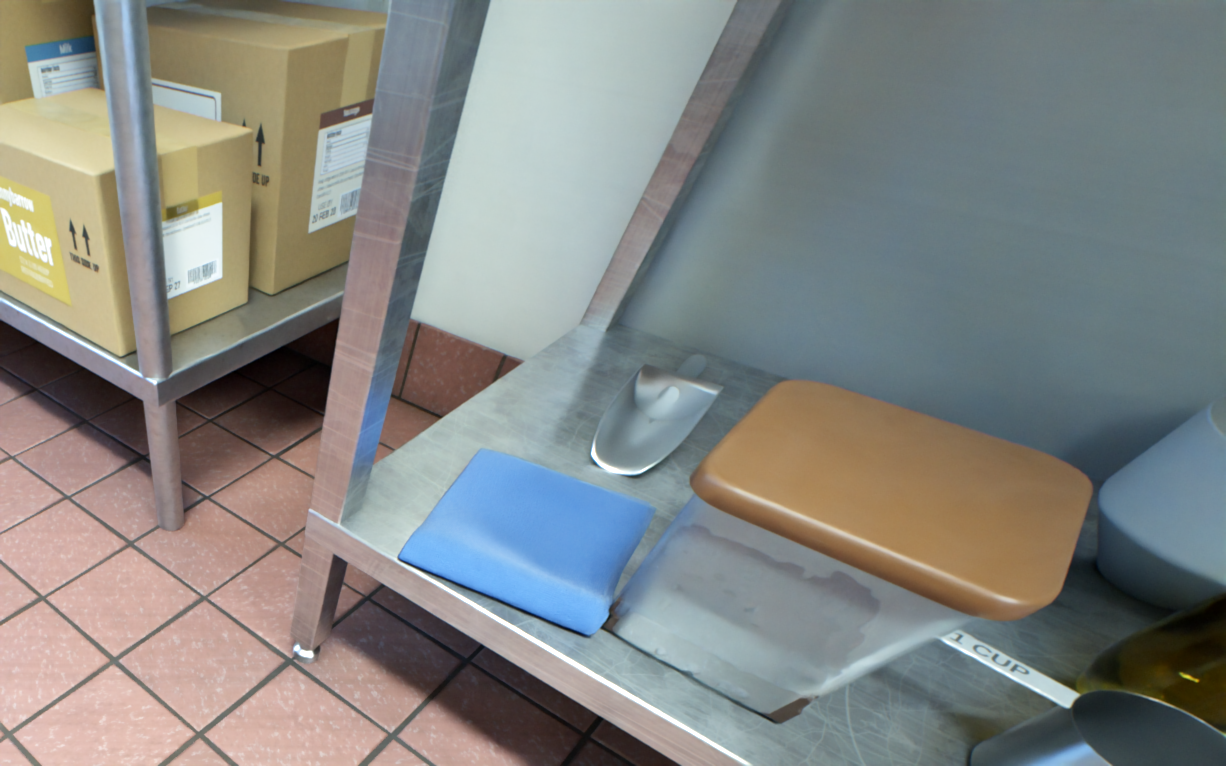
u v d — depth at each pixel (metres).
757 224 0.564
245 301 0.689
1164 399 0.468
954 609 0.256
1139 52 0.396
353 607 0.694
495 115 0.652
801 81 0.497
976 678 0.375
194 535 0.767
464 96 0.271
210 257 0.618
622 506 0.463
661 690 0.372
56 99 0.638
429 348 0.859
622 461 0.507
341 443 0.413
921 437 0.308
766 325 0.602
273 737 0.592
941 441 0.306
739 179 0.555
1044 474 0.289
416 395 0.920
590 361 0.609
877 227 0.515
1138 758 0.315
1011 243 0.474
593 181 0.628
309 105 0.580
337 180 0.663
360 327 0.349
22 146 0.537
